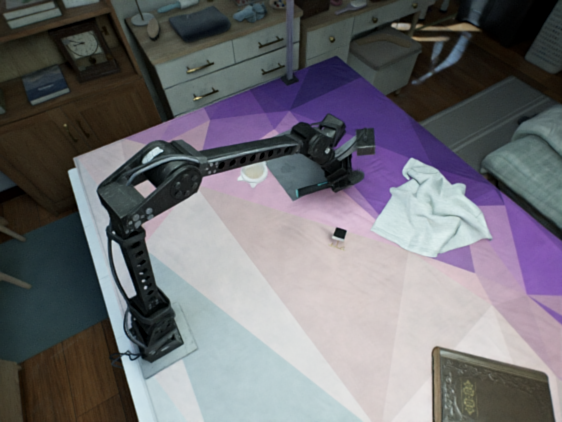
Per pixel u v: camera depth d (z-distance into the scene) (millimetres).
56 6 1331
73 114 1635
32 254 1931
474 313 869
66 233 2004
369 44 2251
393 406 759
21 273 1867
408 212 1015
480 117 2451
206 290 925
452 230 947
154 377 807
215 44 1613
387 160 1169
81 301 1766
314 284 925
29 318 1724
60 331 1683
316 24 1854
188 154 494
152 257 986
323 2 1878
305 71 1470
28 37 1580
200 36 1577
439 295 898
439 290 905
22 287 1820
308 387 785
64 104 1583
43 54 1662
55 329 1689
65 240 1977
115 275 614
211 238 1016
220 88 1835
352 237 1004
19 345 1651
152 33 1576
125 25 1767
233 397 778
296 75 1456
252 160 631
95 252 1004
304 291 915
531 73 2733
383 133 1243
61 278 1843
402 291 907
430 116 2484
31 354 1625
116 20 1447
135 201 460
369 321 865
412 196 997
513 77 2701
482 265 942
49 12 1326
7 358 1618
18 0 1310
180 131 1281
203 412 763
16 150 1631
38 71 1655
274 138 690
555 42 2644
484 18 2969
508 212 1036
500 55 2883
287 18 1212
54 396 1525
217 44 1633
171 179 457
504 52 2906
